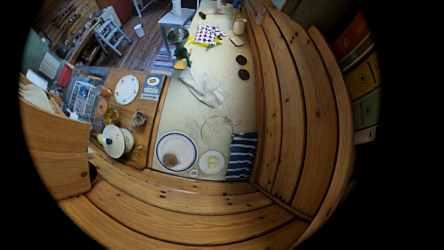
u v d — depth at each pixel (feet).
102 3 3.977
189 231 0.310
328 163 0.256
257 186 1.107
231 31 2.816
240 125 1.855
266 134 1.513
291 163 0.750
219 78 2.187
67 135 0.269
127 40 5.858
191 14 3.361
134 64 5.599
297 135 0.833
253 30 2.566
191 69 2.204
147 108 1.823
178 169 1.474
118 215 0.226
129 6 6.742
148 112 1.797
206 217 0.529
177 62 2.256
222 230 0.323
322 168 0.297
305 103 0.853
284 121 1.150
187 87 2.081
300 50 0.912
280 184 0.732
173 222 0.400
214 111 1.935
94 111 1.678
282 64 1.348
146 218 0.351
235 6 3.460
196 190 1.109
